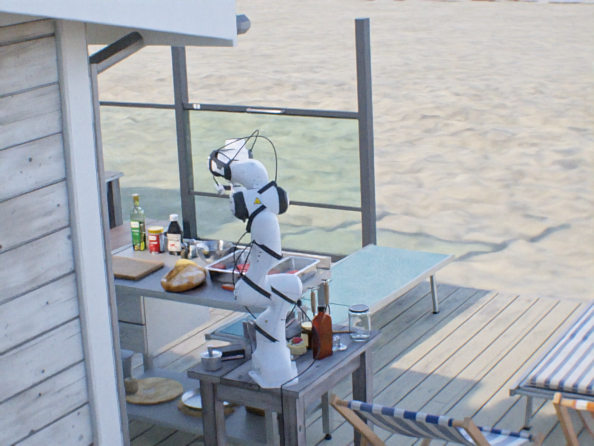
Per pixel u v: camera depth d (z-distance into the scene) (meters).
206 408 4.690
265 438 5.518
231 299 5.371
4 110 3.245
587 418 3.939
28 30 3.296
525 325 7.336
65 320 3.551
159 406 5.927
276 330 4.502
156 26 3.260
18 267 3.355
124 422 3.874
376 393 6.458
